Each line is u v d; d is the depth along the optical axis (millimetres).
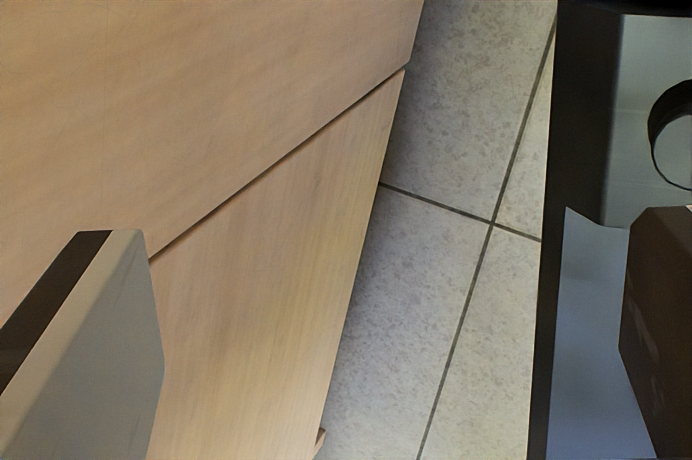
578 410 548
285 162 446
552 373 545
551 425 559
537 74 675
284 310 532
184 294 386
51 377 76
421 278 776
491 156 712
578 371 538
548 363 547
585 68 465
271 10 367
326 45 441
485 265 750
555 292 527
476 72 691
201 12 314
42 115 251
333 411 866
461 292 768
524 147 700
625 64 442
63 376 79
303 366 620
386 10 511
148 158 315
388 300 797
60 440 78
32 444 71
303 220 505
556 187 507
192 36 314
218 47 335
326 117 479
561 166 499
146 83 296
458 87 701
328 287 608
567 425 555
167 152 327
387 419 847
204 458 490
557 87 490
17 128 242
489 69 686
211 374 453
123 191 307
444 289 772
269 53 380
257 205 430
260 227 444
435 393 816
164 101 311
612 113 454
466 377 798
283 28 385
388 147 741
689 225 99
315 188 505
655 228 101
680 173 415
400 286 787
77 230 288
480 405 804
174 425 430
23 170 251
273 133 416
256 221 436
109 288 94
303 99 437
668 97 431
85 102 268
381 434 856
